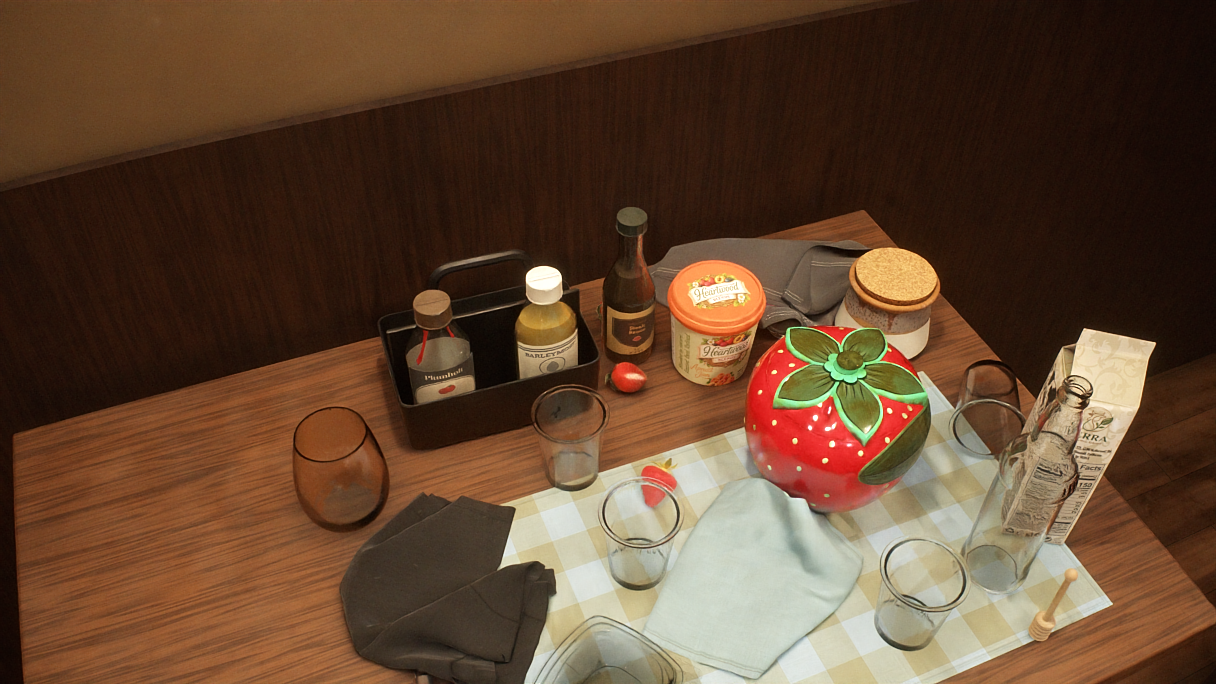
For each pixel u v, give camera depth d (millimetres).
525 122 1241
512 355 1234
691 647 1028
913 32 1383
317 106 1142
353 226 1245
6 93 994
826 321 1336
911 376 1075
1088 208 1809
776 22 1301
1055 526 1096
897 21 1360
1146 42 1577
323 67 1114
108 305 1185
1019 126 1593
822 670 1018
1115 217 1861
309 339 1334
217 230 1177
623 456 1197
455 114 1197
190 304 1229
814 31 1318
